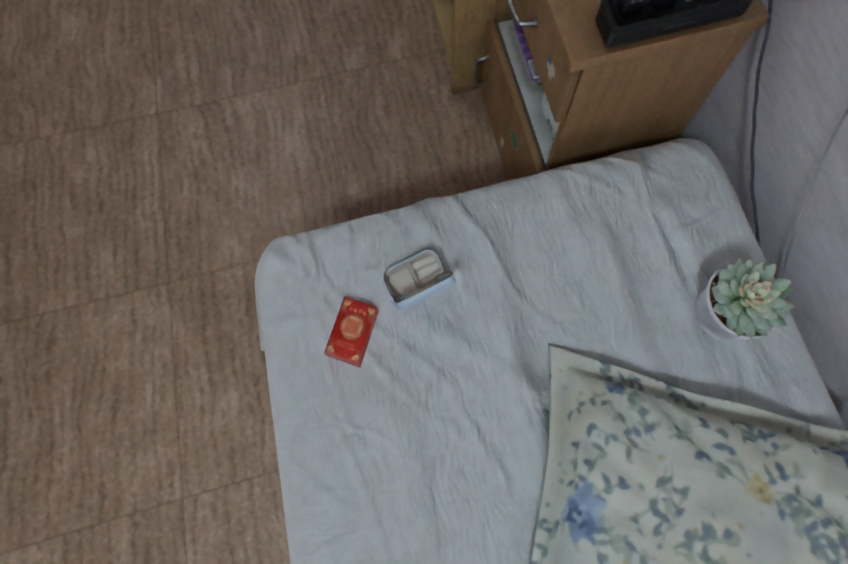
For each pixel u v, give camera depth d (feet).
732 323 2.366
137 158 4.594
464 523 2.310
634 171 2.868
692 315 2.608
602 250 2.640
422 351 2.537
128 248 4.323
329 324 2.601
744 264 2.390
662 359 2.519
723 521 1.935
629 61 2.607
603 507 2.023
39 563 3.597
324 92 4.808
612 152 3.425
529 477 2.334
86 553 3.611
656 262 2.696
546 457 2.316
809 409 2.460
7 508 3.707
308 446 2.417
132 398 3.937
